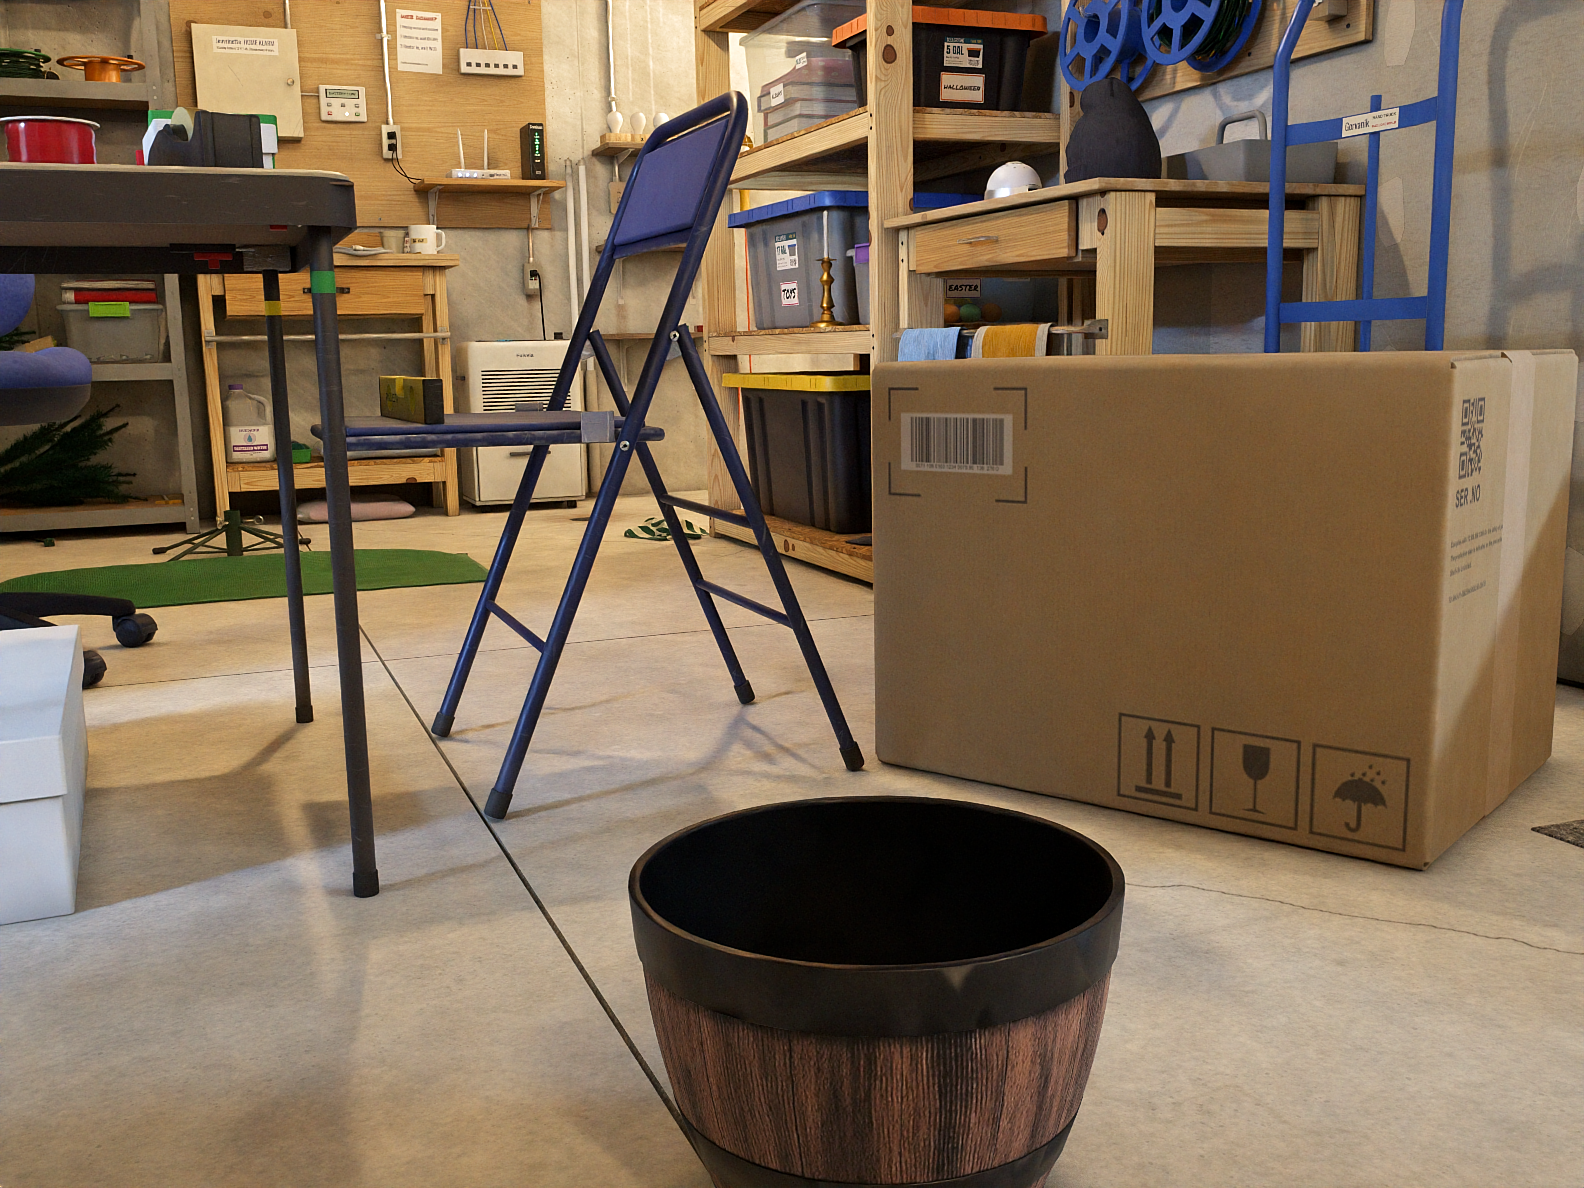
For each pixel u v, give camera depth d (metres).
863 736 2.075
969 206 2.765
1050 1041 0.820
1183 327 3.082
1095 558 1.686
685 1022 0.840
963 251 2.833
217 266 2.049
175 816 1.774
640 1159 1.002
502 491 5.035
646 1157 1.005
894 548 1.866
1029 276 3.081
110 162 4.802
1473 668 1.556
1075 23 3.223
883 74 3.074
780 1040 0.796
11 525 4.431
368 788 1.486
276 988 1.285
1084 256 2.512
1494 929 1.360
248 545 4.317
